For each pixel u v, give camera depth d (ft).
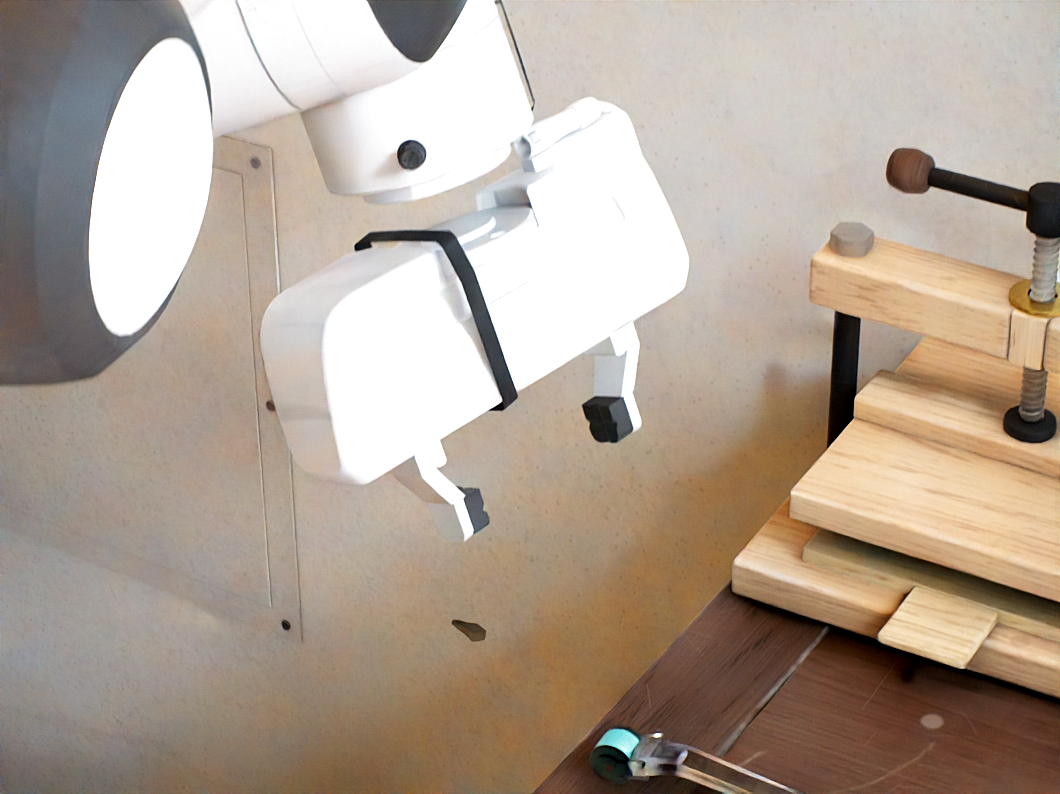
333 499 5.770
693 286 4.977
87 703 6.588
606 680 5.561
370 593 5.839
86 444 6.124
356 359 3.561
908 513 4.139
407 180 3.572
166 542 6.123
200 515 6.015
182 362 5.822
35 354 2.014
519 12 4.914
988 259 4.586
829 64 4.591
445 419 3.659
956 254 4.619
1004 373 4.460
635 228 3.847
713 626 4.284
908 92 4.527
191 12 2.631
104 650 6.453
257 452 5.819
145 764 6.570
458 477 5.535
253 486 5.875
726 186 4.832
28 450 6.251
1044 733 4.021
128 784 6.647
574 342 3.786
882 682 4.146
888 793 3.928
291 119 5.346
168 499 6.051
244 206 5.515
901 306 4.206
